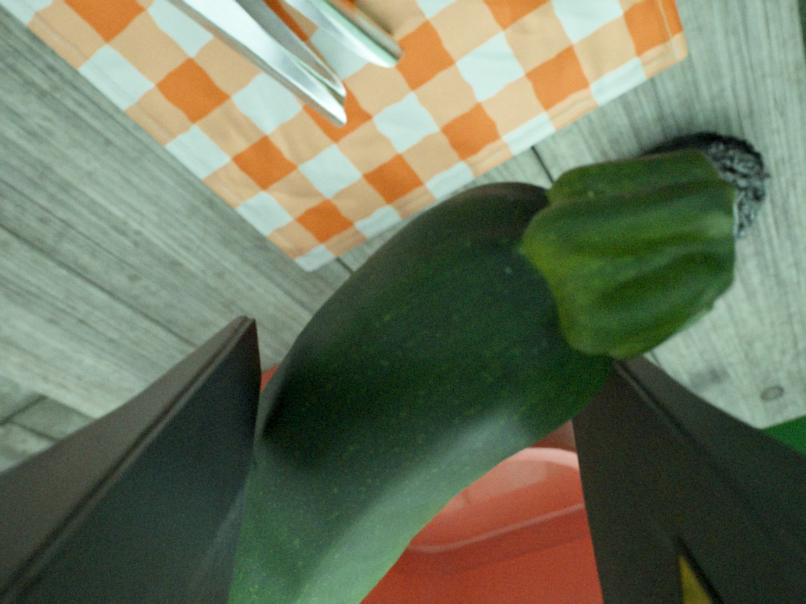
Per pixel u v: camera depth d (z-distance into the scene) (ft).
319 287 1.207
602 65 0.889
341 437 0.241
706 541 0.172
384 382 0.215
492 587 1.838
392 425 0.221
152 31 0.804
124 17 0.788
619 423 0.234
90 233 1.059
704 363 1.521
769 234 1.187
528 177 1.038
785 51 0.896
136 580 0.180
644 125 0.976
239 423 0.270
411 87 0.893
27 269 1.112
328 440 0.247
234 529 0.265
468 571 1.907
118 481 0.170
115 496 0.168
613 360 0.244
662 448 0.198
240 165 0.973
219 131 0.924
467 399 0.201
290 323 1.284
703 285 0.173
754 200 0.955
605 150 1.007
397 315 0.207
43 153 0.933
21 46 0.808
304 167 0.985
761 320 1.401
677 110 0.959
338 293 0.260
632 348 0.208
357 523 0.276
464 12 0.816
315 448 0.256
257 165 0.976
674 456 0.190
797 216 1.156
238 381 0.269
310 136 0.943
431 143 0.969
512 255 0.190
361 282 0.238
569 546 1.769
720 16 0.848
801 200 1.125
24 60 0.823
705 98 0.946
